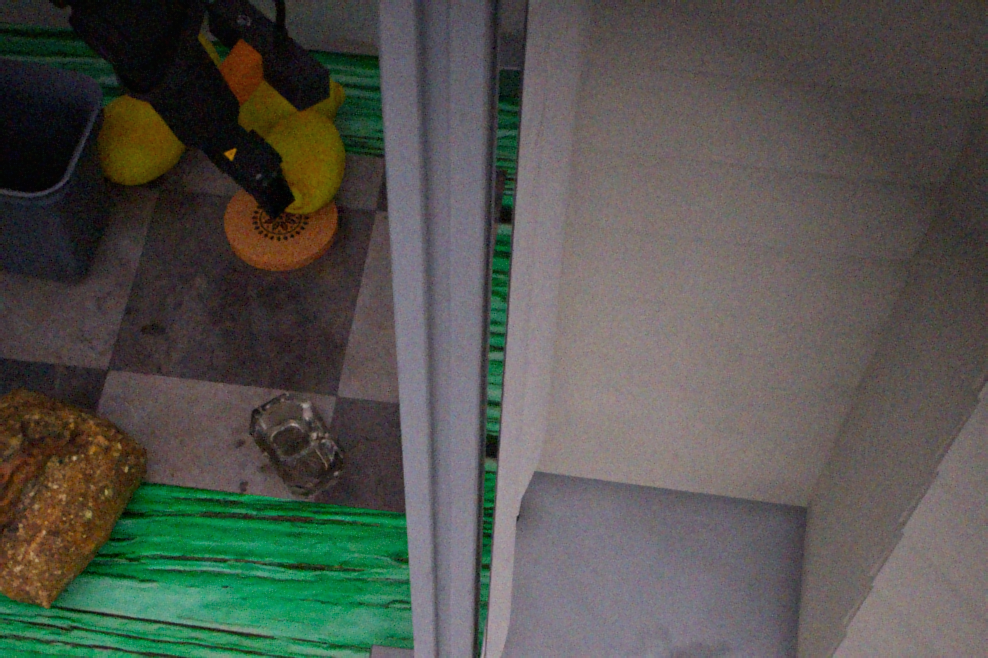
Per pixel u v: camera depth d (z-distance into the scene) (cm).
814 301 165.8
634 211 157.9
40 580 111.7
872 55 134.2
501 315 125.6
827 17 131.8
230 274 128.4
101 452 113.8
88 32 102.8
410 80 54.0
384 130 56.6
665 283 167.5
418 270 63.7
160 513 119.0
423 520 83.6
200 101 110.4
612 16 135.6
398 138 56.7
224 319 126.4
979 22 129.5
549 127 81.0
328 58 138.5
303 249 127.9
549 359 108.3
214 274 128.5
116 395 123.7
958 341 132.7
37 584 111.8
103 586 116.5
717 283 166.1
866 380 173.8
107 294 128.0
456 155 57.1
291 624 114.4
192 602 115.6
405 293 65.3
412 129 56.2
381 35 52.3
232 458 120.7
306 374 123.8
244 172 113.1
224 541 117.7
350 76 137.5
